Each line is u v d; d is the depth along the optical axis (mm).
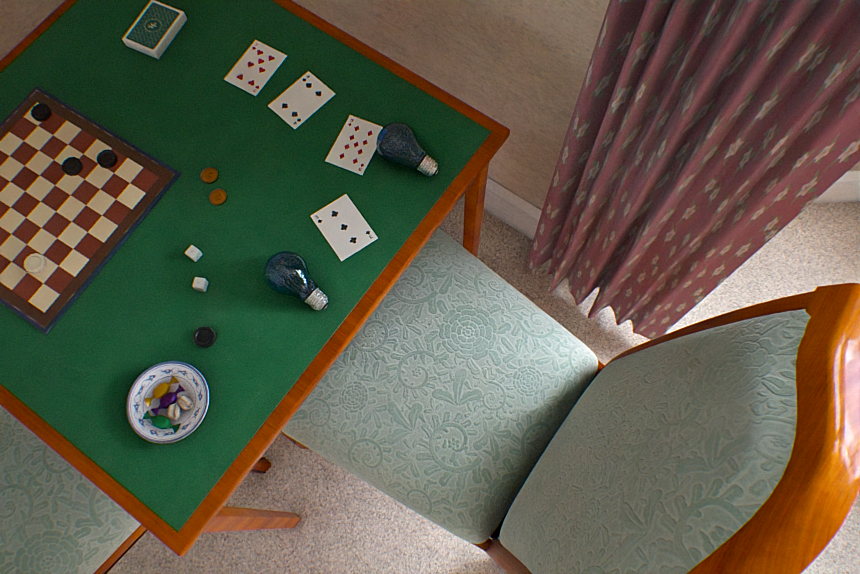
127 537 1118
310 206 1010
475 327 1139
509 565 894
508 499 1091
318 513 1536
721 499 581
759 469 573
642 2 854
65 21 1131
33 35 1124
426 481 1074
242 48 1105
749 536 546
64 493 1068
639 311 1560
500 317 1149
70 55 1108
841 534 1497
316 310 957
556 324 1179
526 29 1121
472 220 1305
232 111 1066
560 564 727
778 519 533
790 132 807
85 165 1037
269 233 997
